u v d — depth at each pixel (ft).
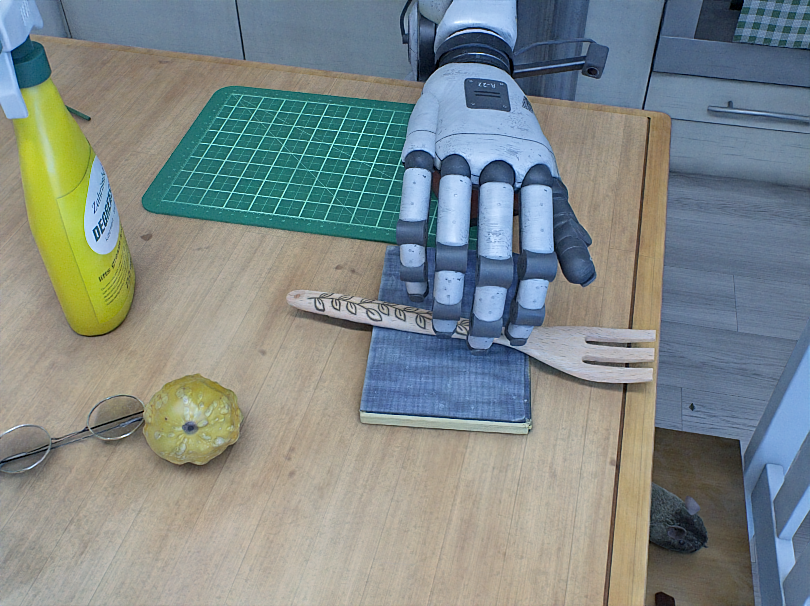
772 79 6.252
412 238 1.989
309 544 1.895
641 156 2.951
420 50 4.076
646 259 2.586
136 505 1.967
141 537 1.908
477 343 2.055
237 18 6.941
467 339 2.085
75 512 1.954
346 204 2.751
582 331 2.264
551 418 2.143
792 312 5.895
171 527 1.926
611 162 2.926
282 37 6.970
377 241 2.629
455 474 2.025
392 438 2.100
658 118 3.143
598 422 2.133
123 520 1.939
